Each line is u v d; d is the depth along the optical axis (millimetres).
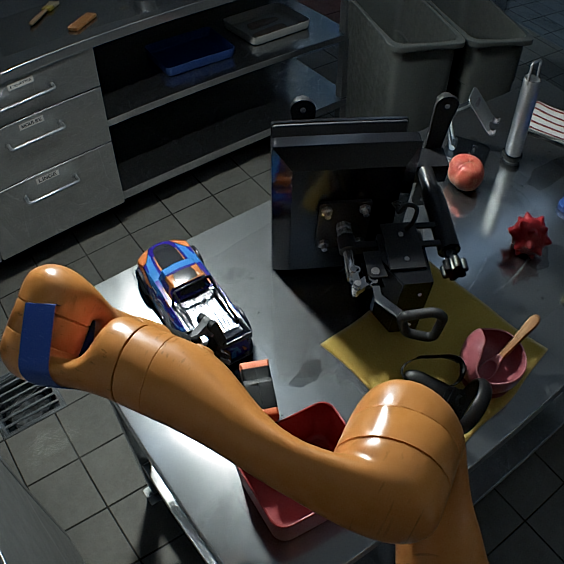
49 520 1474
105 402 2056
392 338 1126
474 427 1006
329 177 988
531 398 1041
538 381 1063
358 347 1113
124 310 1168
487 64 2023
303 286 1206
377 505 407
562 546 1707
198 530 899
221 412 450
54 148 2103
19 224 2210
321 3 4018
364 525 426
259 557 870
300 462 424
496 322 1148
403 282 1001
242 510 919
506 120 1583
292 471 430
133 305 1175
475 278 1220
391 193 1035
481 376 1057
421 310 959
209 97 2893
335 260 1185
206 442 465
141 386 471
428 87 2044
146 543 1743
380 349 1111
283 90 2930
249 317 1158
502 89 2129
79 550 1717
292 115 1066
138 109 2258
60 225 2337
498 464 1643
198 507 921
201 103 2860
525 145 1512
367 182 1006
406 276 1007
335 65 3452
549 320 1152
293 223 1078
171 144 2655
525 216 1229
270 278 1219
